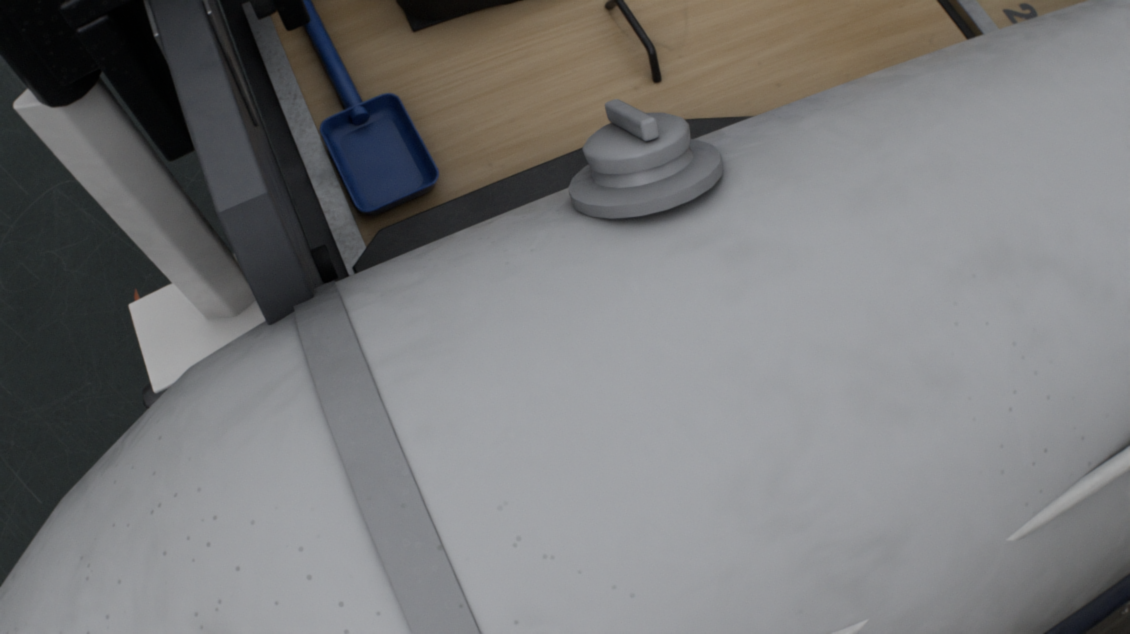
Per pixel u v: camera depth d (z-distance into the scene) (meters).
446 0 0.823
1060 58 0.467
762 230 0.415
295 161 0.816
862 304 0.392
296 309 0.460
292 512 0.378
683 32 0.837
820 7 0.846
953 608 0.398
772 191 0.432
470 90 0.821
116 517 0.414
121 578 0.395
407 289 0.438
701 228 0.424
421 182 0.785
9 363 1.257
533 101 0.814
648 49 0.800
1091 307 0.395
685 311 0.399
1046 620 0.442
